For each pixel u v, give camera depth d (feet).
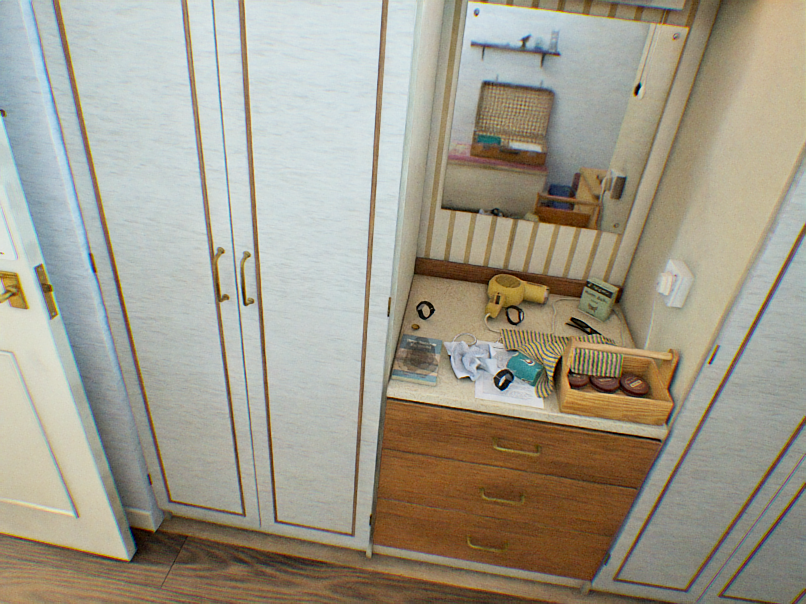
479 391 4.288
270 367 4.272
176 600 5.041
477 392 4.276
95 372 4.495
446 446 4.479
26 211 3.356
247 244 3.696
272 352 4.185
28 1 3.031
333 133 3.204
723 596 5.050
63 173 3.546
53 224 3.752
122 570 5.232
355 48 2.935
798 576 4.768
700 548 4.732
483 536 5.055
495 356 4.696
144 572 5.239
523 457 4.426
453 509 4.902
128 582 5.138
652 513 4.549
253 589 5.205
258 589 5.210
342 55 2.964
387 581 5.399
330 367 4.184
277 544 5.635
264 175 3.408
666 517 4.573
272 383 4.362
